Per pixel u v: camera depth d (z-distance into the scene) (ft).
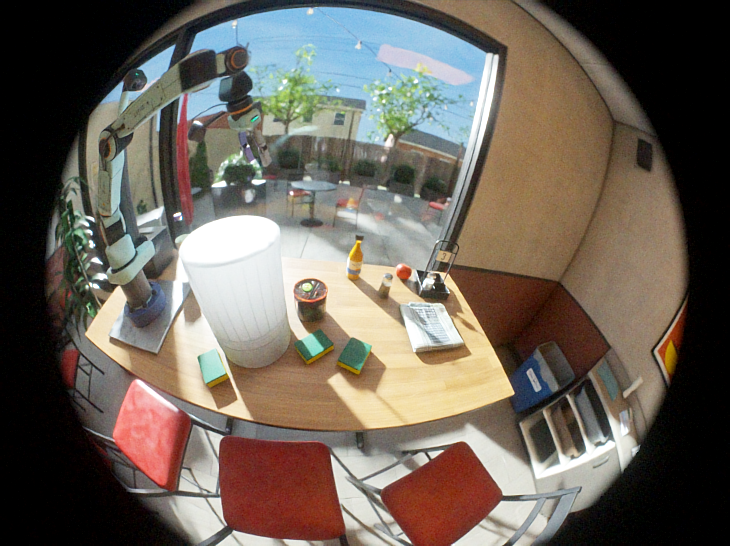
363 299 2.084
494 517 1.334
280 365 1.304
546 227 3.102
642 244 1.244
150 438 0.674
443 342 1.683
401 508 0.979
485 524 1.234
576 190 2.522
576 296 3.569
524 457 2.632
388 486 1.230
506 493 1.859
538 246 3.396
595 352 2.532
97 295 2.319
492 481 1.119
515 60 1.150
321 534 0.639
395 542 1.238
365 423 1.078
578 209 2.818
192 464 1.615
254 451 1.242
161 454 0.626
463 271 3.586
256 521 0.567
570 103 1.323
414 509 0.956
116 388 1.562
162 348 1.004
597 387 1.550
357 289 2.198
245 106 0.616
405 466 2.896
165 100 0.277
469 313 2.187
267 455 1.253
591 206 2.743
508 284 3.993
